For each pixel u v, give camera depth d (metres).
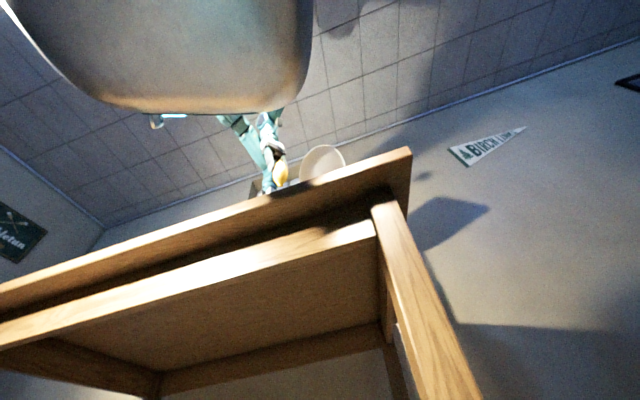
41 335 0.495
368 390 0.867
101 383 0.800
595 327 0.788
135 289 0.485
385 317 0.682
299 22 0.321
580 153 1.240
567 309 0.841
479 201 1.241
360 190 0.435
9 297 0.539
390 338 0.775
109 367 0.833
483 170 1.367
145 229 2.128
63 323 0.486
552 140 1.354
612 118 1.323
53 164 1.875
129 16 0.283
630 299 0.806
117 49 0.304
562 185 1.155
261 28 0.307
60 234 1.991
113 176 2.006
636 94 1.382
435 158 1.557
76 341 0.732
